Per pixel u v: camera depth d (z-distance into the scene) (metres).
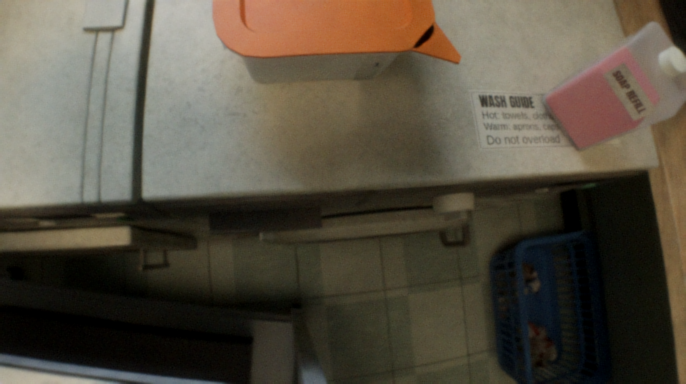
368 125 0.402
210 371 0.882
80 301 0.924
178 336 0.892
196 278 1.211
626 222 1.236
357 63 0.360
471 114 0.433
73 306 0.917
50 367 0.387
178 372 0.863
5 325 0.783
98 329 0.839
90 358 0.819
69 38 0.349
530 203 1.547
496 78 0.453
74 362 0.807
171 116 0.359
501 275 1.402
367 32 0.309
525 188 0.519
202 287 1.209
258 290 1.249
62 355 0.803
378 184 0.392
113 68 0.354
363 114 0.404
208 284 1.216
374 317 1.314
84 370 0.401
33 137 0.322
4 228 0.471
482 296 1.417
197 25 0.384
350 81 0.408
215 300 1.210
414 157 0.406
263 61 0.321
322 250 1.325
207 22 0.387
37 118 0.327
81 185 0.326
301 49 0.293
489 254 1.459
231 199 0.381
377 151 0.399
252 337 1.008
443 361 1.332
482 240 1.464
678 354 0.568
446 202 0.475
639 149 0.489
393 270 1.365
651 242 1.131
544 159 0.444
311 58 0.331
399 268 1.371
